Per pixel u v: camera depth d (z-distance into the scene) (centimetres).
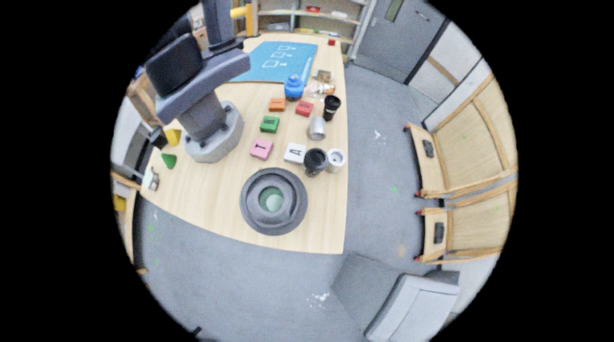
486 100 46.4
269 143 28.4
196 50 9.5
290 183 19.9
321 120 30.4
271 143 28.5
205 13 6.2
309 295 79.2
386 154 134.8
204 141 22.3
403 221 111.5
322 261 91.4
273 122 30.4
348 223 104.7
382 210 112.5
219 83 15.7
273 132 31.0
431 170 120.9
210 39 11.8
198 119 18.0
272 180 19.7
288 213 18.4
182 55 7.6
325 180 29.3
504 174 34.3
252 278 78.0
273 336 55.8
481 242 47.4
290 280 82.4
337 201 28.1
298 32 137.4
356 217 107.3
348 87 167.2
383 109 162.5
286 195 19.2
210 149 22.9
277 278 81.5
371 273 57.3
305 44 52.8
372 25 119.3
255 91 36.0
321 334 62.5
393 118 159.7
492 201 47.1
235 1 70.8
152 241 60.5
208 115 19.5
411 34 107.8
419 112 185.0
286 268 85.7
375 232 104.7
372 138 139.1
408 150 143.8
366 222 106.9
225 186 25.5
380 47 154.9
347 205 109.9
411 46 129.7
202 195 23.8
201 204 23.1
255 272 80.4
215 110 20.7
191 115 16.2
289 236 24.3
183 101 12.4
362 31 142.7
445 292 20.1
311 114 35.1
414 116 175.2
